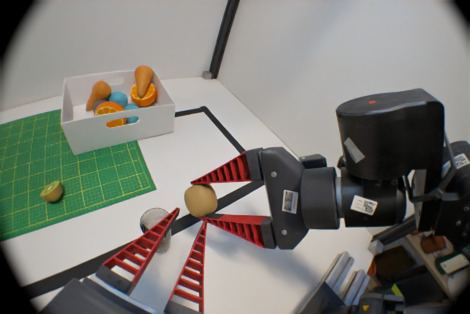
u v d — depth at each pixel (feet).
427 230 0.362
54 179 1.189
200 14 2.302
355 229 1.945
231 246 1.410
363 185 0.417
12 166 1.045
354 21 1.464
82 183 1.282
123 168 1.523
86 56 1.742
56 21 1.226
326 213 0.479
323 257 1.582
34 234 0.874
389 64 1.385
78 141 1.345
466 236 0.265
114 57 2.002
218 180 0.785
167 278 1.099
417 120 0.296
